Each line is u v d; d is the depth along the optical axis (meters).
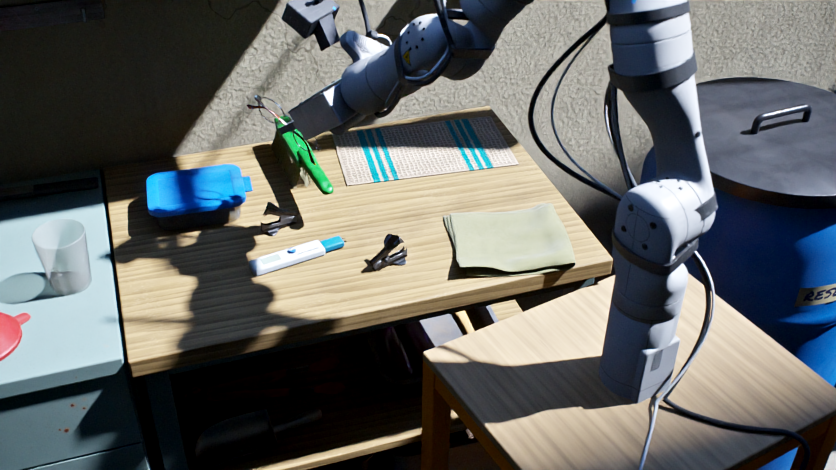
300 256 1.479
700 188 1.168
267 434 1.631
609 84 1.180
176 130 1.723
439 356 1.392
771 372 1.368
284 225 1.558
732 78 1.983
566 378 1.357
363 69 1.291
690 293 1.508
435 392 1.413
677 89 1.104
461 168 1.702
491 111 1.873
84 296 1.421
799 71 2.121
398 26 1.743
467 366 1.376
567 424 1.287
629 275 1.218
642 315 1.236
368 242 1.530
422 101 1.853
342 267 1.478
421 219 1.581
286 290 1.434
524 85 1.907
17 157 1.656
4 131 1.622
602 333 1.433
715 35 1.987
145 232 1.550
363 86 1.292
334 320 1.386
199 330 1.362
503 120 1.941
